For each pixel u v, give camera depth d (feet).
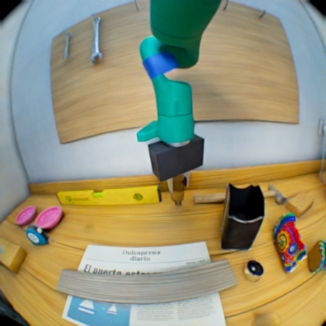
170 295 0.532
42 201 1.625
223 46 0.933
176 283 0.600
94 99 1.243
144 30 0.900
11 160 1.422
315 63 0.682
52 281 0.544
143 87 1.191
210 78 1.113
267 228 0.869
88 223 1.202
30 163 1.691
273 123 1.270
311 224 0.691
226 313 0.396
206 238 0.942
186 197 1.477
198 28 0.282
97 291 0.534
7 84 0.931
